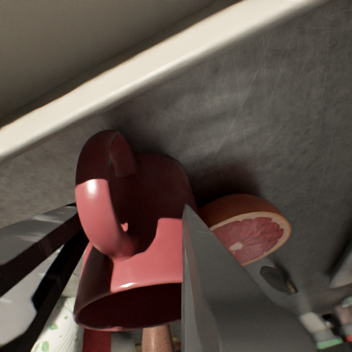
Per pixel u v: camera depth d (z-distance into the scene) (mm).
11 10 85
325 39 119
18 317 66
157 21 96
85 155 83
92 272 90
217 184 190
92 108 56
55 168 147
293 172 198
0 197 156
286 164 188
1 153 60
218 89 128
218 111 139
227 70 121
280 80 131
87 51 99
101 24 93
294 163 189
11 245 58
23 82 103
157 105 129
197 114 138
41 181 153
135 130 138
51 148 136
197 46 52
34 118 73
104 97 55
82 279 94
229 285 55
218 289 53
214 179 185
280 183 206
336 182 223
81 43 97
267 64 123
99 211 73
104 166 79
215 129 148
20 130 68
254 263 349
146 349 198
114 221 75
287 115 151
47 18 89
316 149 181
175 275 84
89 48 99
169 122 138
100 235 75
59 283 76
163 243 94
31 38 92
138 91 55
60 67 102
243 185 198
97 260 93
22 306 68
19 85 104
